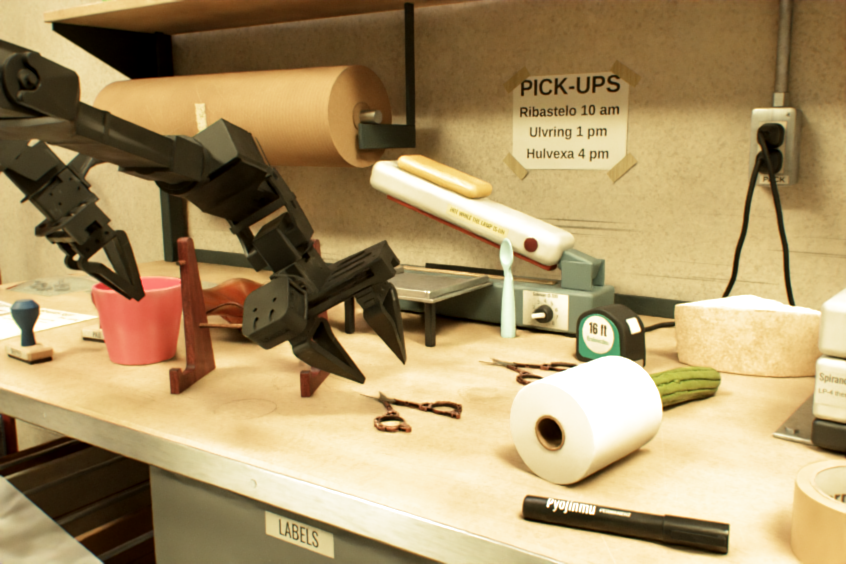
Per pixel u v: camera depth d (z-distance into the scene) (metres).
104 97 1.555
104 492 1.467
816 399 0.698
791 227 1.126
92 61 1.945
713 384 0.840
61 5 1.983
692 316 0.952
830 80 1.072
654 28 1.190
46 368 0.978
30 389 0.896
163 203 1.799
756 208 1.148
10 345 1.021
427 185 1.215
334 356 0.761
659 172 1.217
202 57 1.732
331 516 0.643
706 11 1.146
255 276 1.620
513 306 1.102
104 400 0.857
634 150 1.234
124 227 1.971
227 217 0.682
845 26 1.052
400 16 1.435
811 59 1.081
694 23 1.158
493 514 0.591
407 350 1.044
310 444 0.727
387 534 0.613
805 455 0.700
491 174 1.379
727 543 0.527
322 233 1.617
